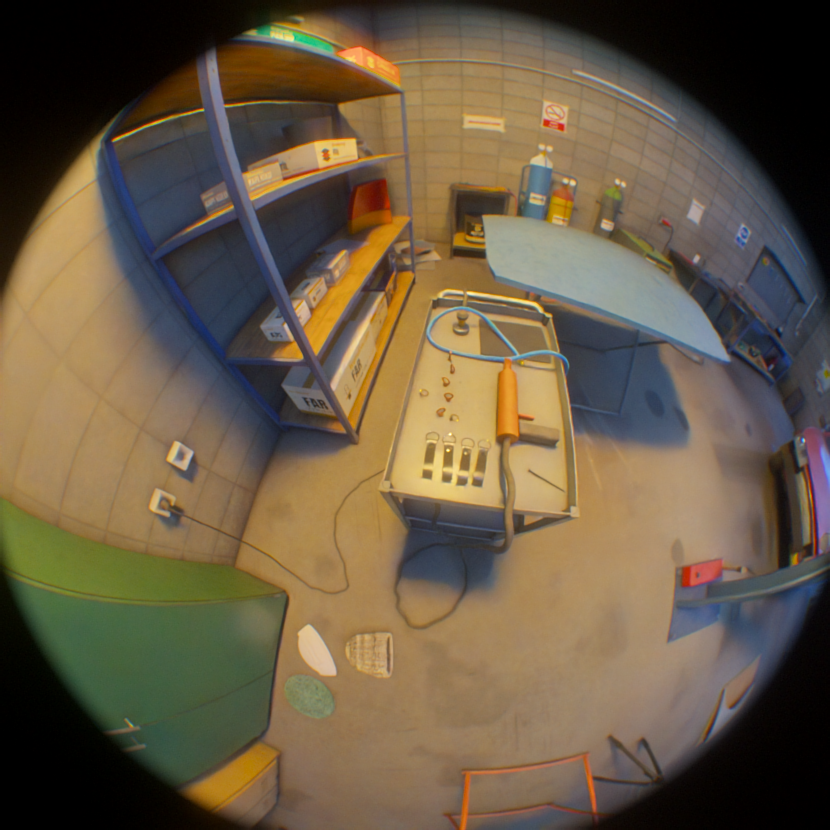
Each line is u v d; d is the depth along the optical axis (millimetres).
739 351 1627
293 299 909
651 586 874
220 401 934
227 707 387
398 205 2280
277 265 1065
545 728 571
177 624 351
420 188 2052
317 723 643
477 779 413
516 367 652
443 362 667
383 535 1150
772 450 1058
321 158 498
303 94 407
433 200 2170
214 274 712
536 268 776
